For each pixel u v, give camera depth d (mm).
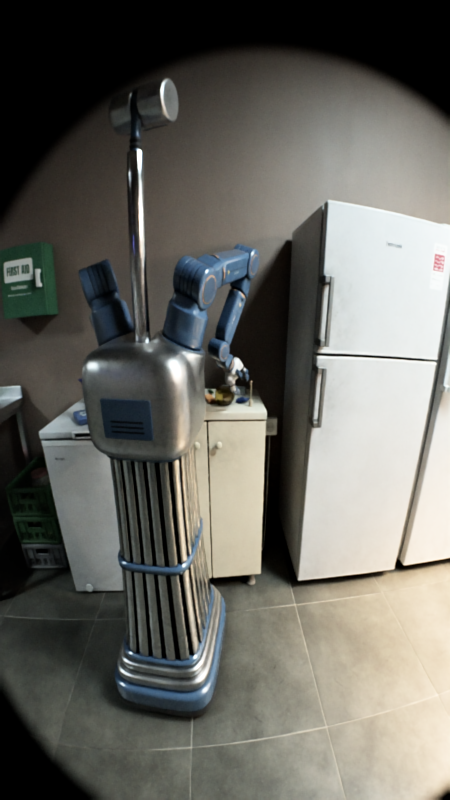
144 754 1042
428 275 1332
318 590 1821
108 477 1477
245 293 1174
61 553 1771
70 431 1369
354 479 1630
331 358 1392
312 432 1499
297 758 1075
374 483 1660
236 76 1462
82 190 1535
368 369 1439
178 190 1633
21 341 1734
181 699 1125
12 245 1540
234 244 1781
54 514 1701
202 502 1572
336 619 1647
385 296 1337
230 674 1362
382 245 1261
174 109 747
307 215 1787
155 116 719
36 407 1883
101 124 1427
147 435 861
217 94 1486
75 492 1473
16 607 1518
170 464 978
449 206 1876
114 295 912
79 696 1189
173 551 1039
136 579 1069
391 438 1584
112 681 1274
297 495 1771
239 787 982
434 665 1398
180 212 1674
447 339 1490
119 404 834
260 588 1817
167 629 1113
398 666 1405
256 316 1939
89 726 1092
